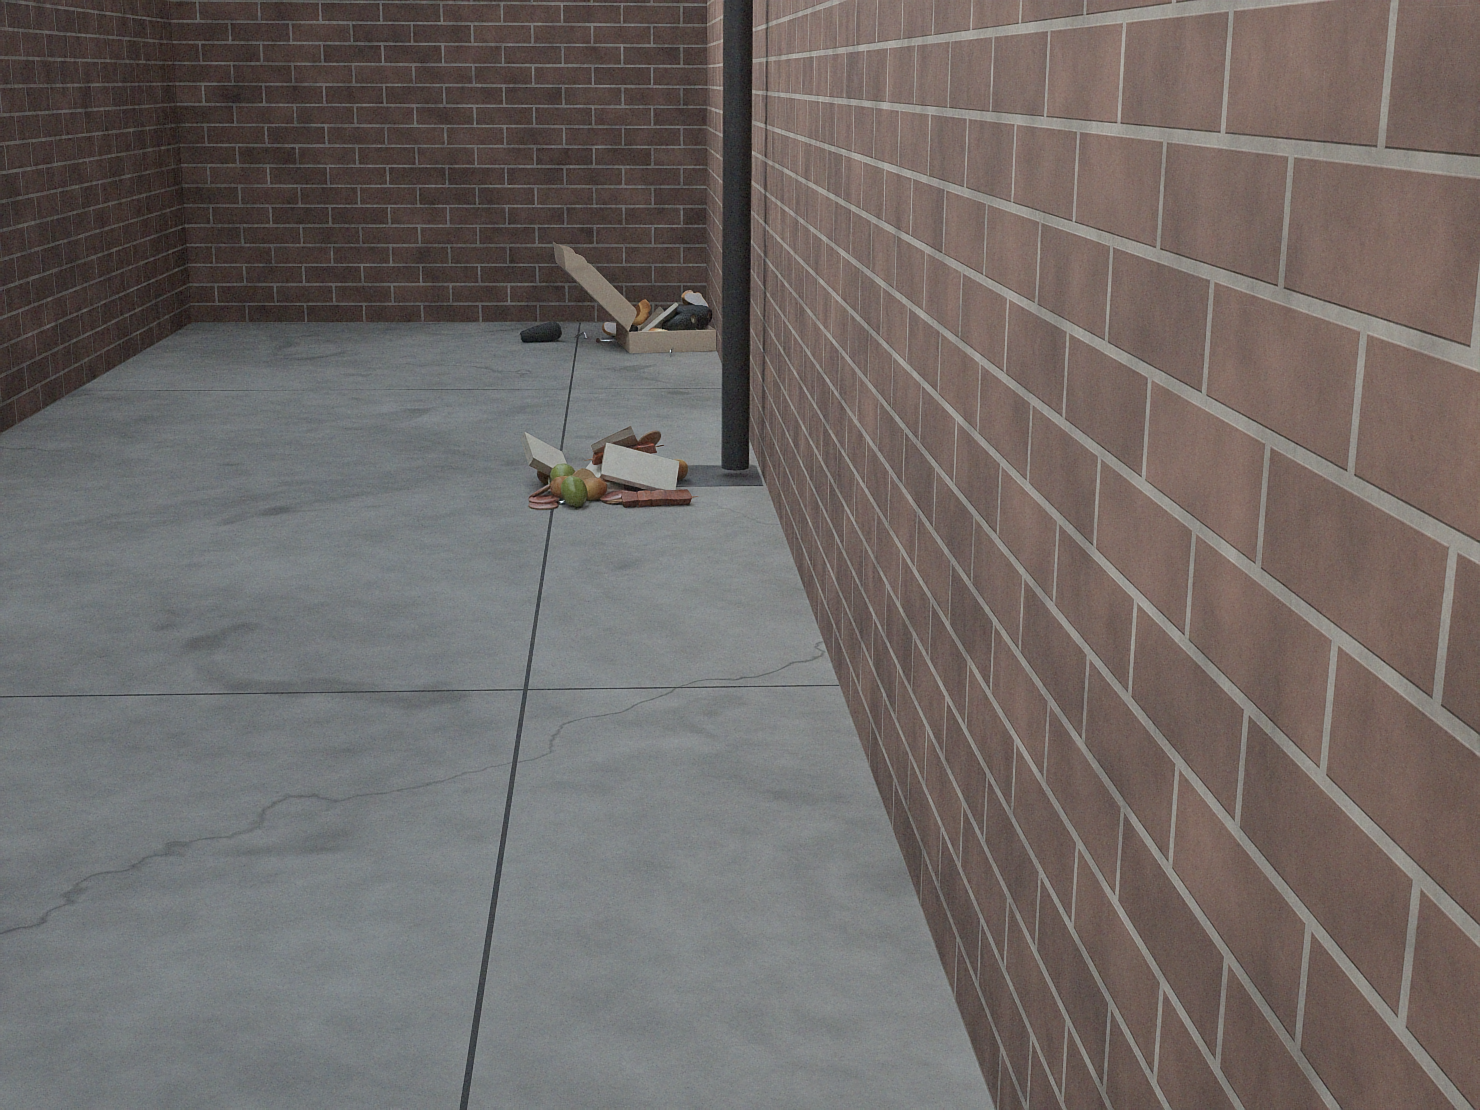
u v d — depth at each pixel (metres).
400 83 6.975
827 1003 1.923
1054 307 1.458
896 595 2.311
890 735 2.375
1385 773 0.834
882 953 2.034
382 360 6.249
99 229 5.890
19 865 2.246
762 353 4.433
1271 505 0.976
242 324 7.129
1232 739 1.043
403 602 3.379
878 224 2.438
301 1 6.879
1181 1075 1.144
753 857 2.283
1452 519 0.764
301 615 3.293
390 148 7.033
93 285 5.816
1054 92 1.451
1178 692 1.143
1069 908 1.428
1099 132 1.317
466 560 3.674
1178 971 1.149
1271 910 0.982
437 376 5.924
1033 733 1.548
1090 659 1.357
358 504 4.149
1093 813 1.353
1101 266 1.315
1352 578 0.869
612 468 4.226
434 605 3.361
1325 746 0.905
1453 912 0.767
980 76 1.746
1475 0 0.739
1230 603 1.044
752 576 3.570
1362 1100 0.863
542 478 4.334
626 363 6.217
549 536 3.870
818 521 3.214
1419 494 0.795
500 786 2.506
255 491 4.272
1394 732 0.824
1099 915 1.338
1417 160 0.794
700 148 7.104
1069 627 1.420
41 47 5.314
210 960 2.008
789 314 3.722
